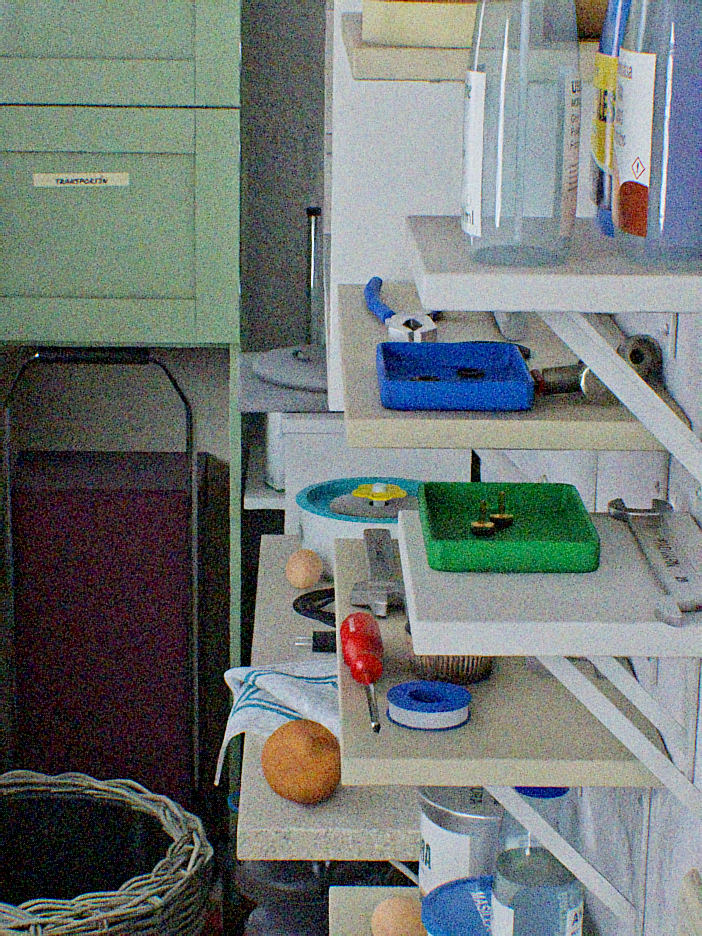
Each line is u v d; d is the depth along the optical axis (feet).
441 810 5.437
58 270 10.926
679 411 4.064
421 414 4.006
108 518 11.649
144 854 9.647
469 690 4.517
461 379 4.273
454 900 5.243
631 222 3.246
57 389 12.481
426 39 3.812
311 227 11.592
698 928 3.724
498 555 3.564
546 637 3.340
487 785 4.161
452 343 4.388
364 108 5.421
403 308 5.105
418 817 6.019
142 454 12.366
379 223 5.497
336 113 5.423
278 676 6.918
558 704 4.443
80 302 10.945
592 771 4.155
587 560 3.570
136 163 10.792
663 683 4.284
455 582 3.528
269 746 6.069
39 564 11.711
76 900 8.635
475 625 3.333
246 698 6.895
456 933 5.060
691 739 3.912
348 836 5.938
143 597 11.770
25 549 11.687
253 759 6.418
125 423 12.540
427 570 3.591
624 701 4.466
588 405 4.103
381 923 5.452
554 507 3.940
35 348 12.415
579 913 4.733
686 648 3.348
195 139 10.740
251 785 6.225
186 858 9.109
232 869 11.844
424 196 5.481
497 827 5.406
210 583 12.803
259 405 8.779
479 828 5.411
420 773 4.150
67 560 11.707
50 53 10.644
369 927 5.639
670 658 4.205
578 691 3.497
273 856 5.950
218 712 13.017
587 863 4.484
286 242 12.361
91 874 9.855
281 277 12.414
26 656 11.847
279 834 5.933
